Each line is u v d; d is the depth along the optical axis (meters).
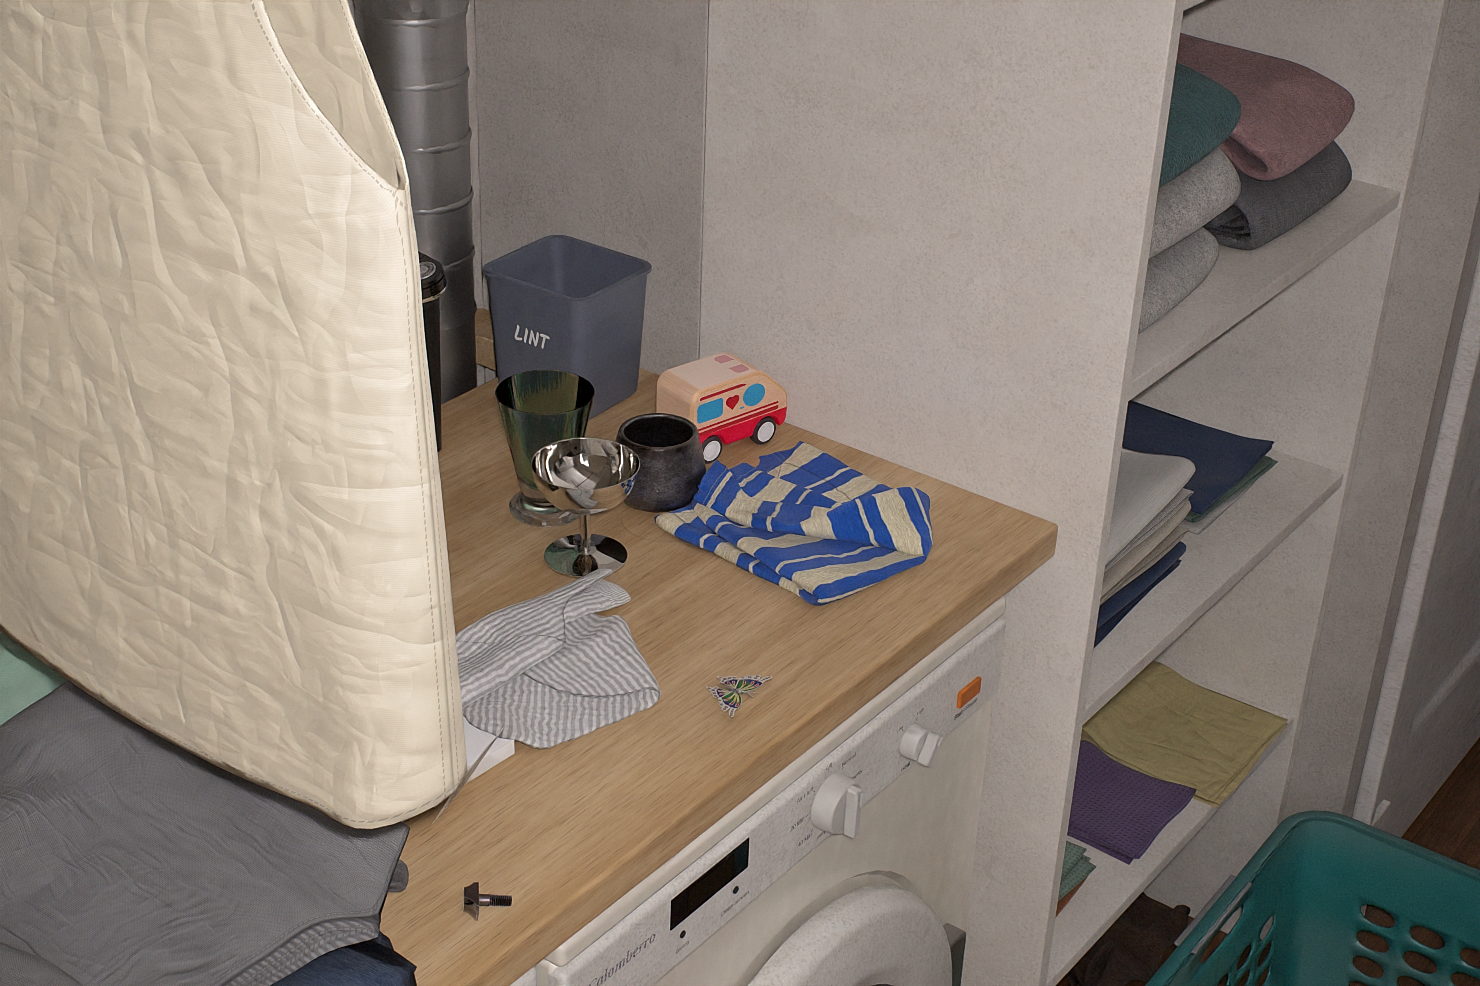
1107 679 1.995
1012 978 2.105
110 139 0.990
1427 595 2.497
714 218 1.965
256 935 1.281
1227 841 2.675
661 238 2.017
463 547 1.782
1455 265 2.221
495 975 1.345
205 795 1.367
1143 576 2.107
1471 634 2.890
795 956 1.687
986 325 1.819
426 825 1.455
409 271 0.934
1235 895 2.391
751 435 1.943
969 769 1.906
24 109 1.025
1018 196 1.749
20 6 0.995
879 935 1.766
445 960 1.337
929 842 1.886
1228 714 2.534
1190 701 2.553
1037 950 2.069
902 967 1.821
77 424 1.107
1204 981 2.355
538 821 1.462
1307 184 2.096
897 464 1.937
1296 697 2.528
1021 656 1.938
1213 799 2.388
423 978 1.322
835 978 1.718
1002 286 1.794
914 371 1.888
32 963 1.196
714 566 1.768
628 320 1.981
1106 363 1.758
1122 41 1.636
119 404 1.072
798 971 1.679
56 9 0.978
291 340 0.967
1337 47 2.189
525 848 1.436
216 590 1.083
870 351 1.910
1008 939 2.088
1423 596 2.449
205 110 0.937
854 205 1.858
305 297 0.951
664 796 1.492
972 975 2.139
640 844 1.445
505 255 1.991
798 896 1.704
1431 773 2.924
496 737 1.454
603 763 1.523
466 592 1.719
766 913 1.667
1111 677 1.998
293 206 0.932
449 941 1.352
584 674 1.603
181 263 0.992
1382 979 2.541
